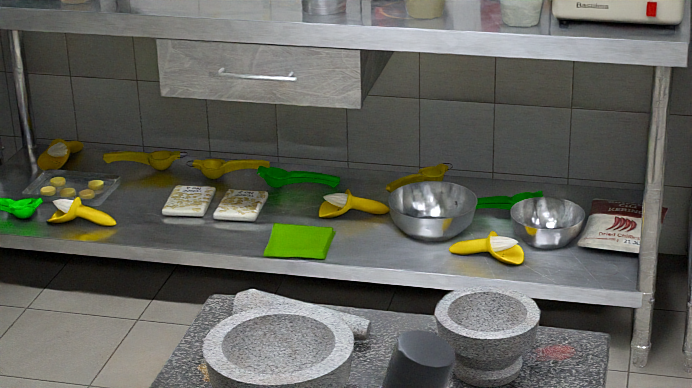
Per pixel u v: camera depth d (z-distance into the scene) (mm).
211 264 3254
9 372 3153
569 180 3577
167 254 3272
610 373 3086
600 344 1889
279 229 3312
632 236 3179
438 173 3550
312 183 3586
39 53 3794
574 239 3258
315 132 3694
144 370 3147
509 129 3556
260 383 1614
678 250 3588
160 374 1848
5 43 3806
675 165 3489
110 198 3533
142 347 3239
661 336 3225
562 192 3497
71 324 3345
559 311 3343
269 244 3252
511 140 3567
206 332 1945
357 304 3399
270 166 3692
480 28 2841
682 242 3575
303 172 3546
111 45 3729
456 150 3617
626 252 3191
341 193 3392
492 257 3185
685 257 3580
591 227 3232
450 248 3199
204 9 3008
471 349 1755
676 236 3572
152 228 3368
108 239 3319
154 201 3509
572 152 3541
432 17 2902
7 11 3063
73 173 3646
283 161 3756
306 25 2905
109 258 3657
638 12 2783
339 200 3376
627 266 3129
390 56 3247
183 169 3689
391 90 3588
